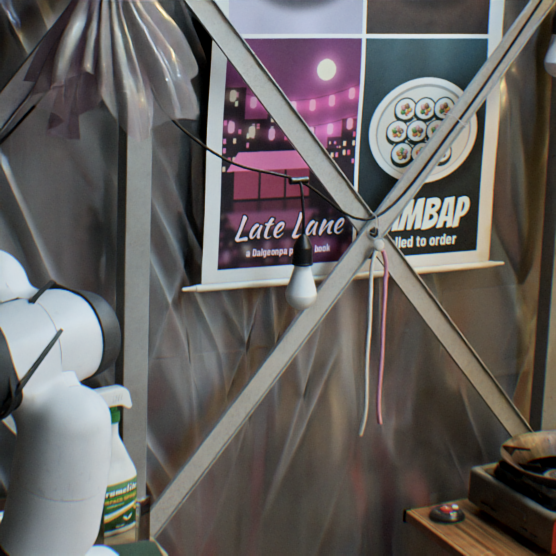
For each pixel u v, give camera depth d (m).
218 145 2.655
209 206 2.658
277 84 2.615
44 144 2.834
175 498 2.622
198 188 2.982
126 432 2.584
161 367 2.978
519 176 4.684
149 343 2.977
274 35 2.671
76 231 2.882
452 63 2.843
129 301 2.557
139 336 2.573
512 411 2.936
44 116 2.828
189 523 3.048
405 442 3.273
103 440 1.507
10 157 2.808
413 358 3.253
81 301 1.588
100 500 1.532
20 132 2.811
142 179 2.540
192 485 2.632
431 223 2.868
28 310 1.534
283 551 3.172
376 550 3.278
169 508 2.619
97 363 1.578
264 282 2.721
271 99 2.621
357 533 3.249
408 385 3.257
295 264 2.606
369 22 2.757
